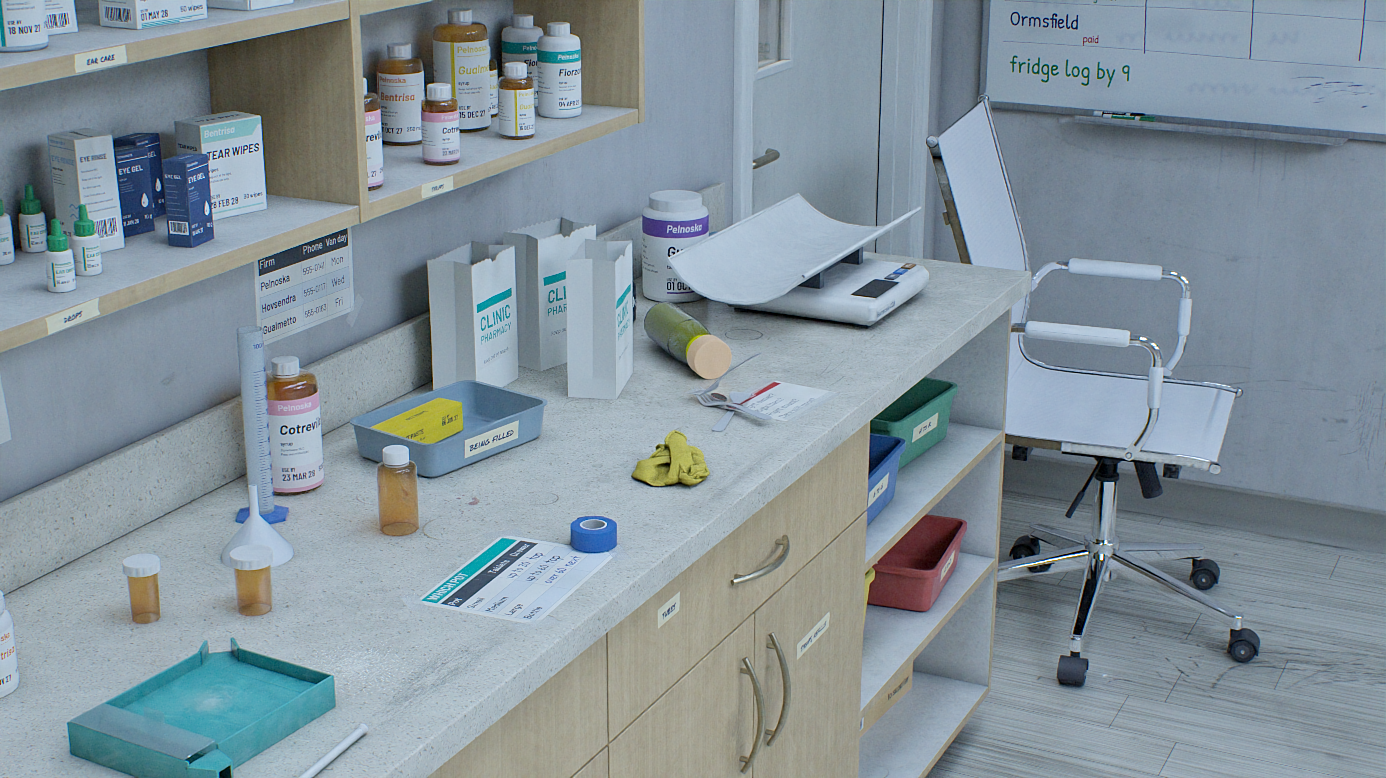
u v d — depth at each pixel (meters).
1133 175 4.665
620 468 2.558
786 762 2.776
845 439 2.767
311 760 1.830
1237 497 4.770
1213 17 4.465
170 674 1.935
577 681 2.157
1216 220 4.608
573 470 2.551
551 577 2.227
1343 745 3.758
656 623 2.320
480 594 2.183
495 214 3.036
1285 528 4.736
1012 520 4.829
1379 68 4.339
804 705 2.808
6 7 1.864
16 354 2.171
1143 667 4.071
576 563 2.265
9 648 1.942
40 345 2.202
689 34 3.546
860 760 3.480
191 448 2.426
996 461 3.612
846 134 4.507
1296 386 4.635
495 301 2.821
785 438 2.669
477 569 2.248
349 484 2.501
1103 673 4.045
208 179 2.156
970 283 3.421
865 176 4.654
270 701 1.898
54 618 2.121
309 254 2.624
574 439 2.662
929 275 3.470
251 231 2.213
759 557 2.578
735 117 3.763
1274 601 4.382
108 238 2.124
